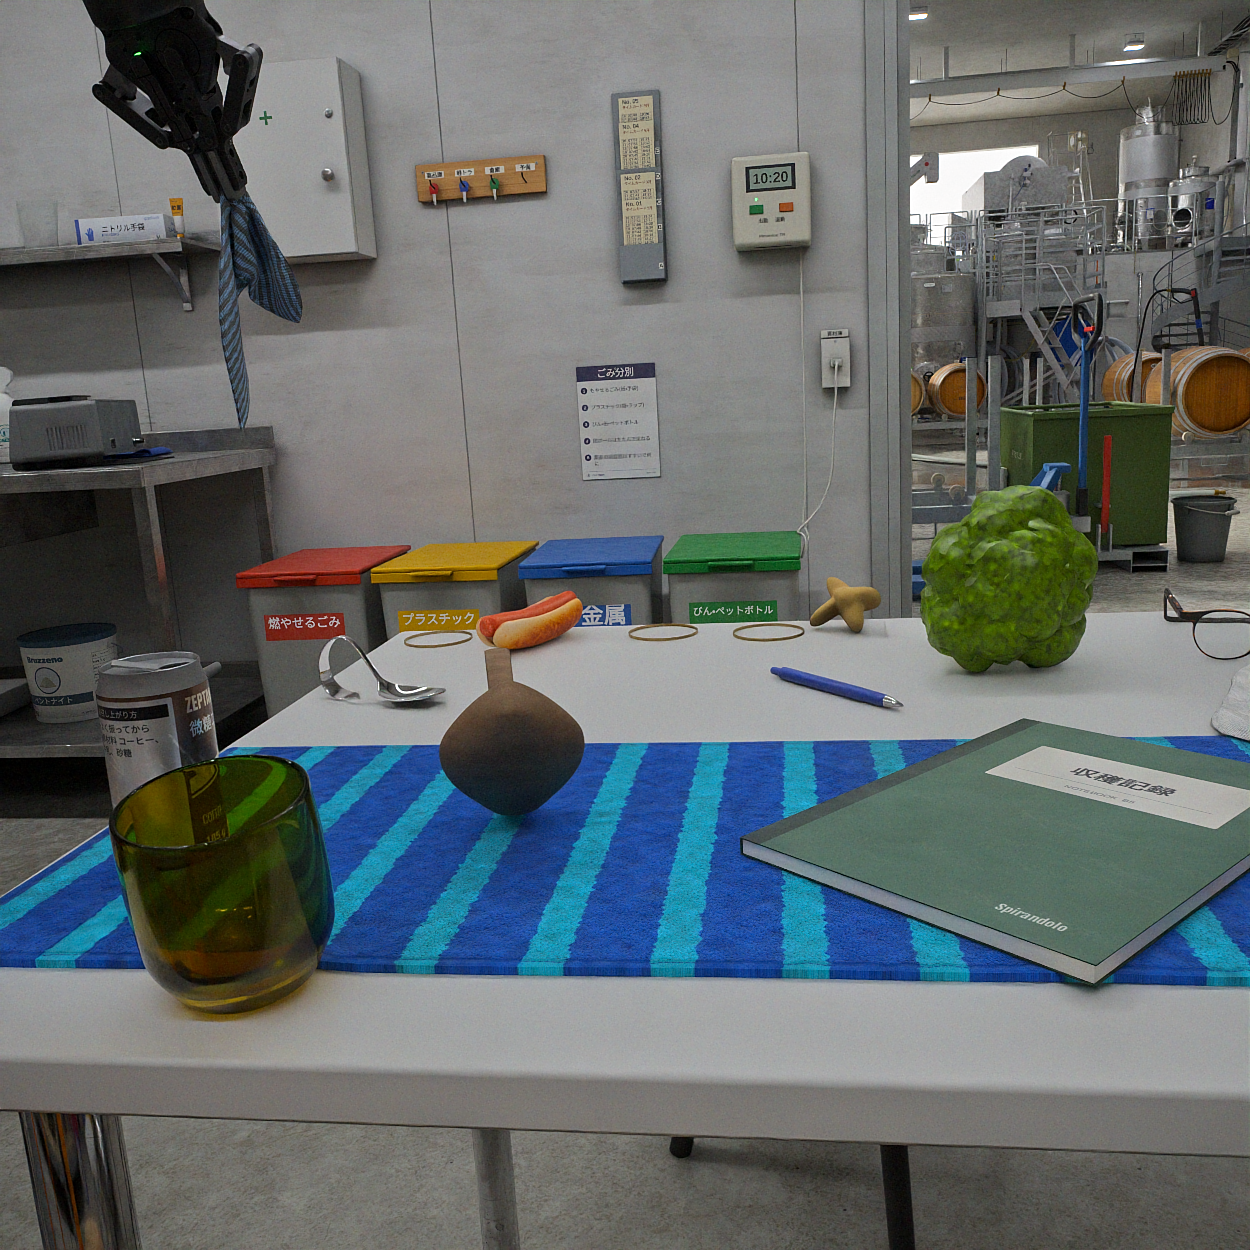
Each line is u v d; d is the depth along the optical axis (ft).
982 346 53.466
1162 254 79.520
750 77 9.496
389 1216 4.592
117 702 1.871
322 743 2.690
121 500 11.044
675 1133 1.337
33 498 9.846
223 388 10.670
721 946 1.589
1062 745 2.239
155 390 10.763
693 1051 1.368
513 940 1.641
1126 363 39.655
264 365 10.571
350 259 10.189
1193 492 26.356
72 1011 1.541
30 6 10.166
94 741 9.111
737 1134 1.326
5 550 11.322
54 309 10.729
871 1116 1.298
